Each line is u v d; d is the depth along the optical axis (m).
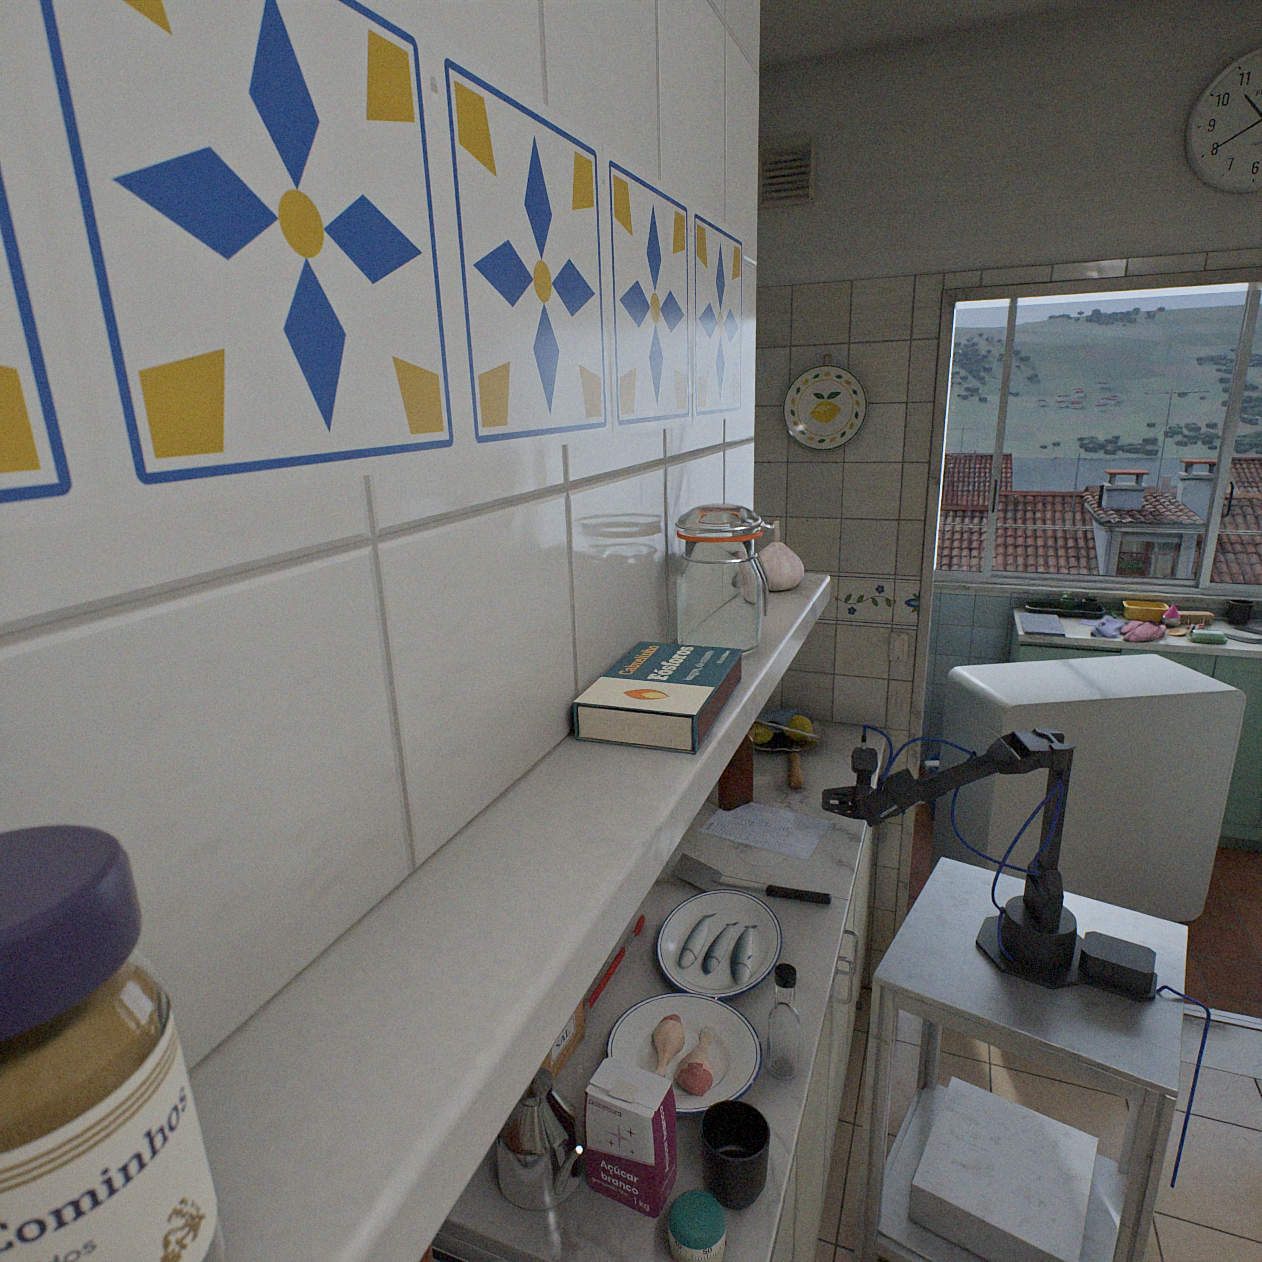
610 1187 0.983
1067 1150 1.741
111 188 0.181
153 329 0.193
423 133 0.280
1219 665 3.063
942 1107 1.854
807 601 0.691
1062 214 1.835
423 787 0.311
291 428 0.235
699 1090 1.102
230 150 0.209
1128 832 2.694
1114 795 2.647
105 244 0.181
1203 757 2.638
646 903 1.559
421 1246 0.197
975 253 1.918
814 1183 1.557
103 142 0.178
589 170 0.400
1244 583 3.368
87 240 0.177
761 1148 0.999
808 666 2.351
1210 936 2.763
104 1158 0.137
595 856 0.319
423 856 0.315
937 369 2.005
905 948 1.587
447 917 0.285
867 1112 1.606
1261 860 3.184
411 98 0.272
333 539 0.255
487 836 0.337
